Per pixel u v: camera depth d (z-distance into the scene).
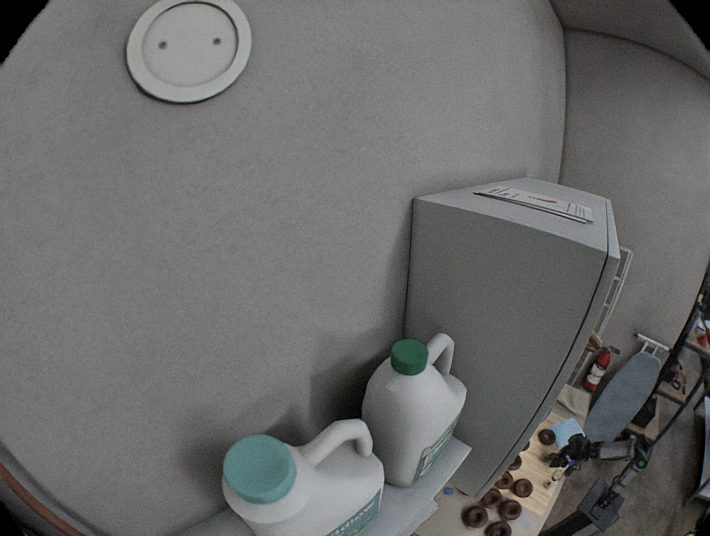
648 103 0.811
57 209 0.136
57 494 0.141
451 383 0.434
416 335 0.556
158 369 0.246
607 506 0.681
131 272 0.203
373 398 0.370
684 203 0.856
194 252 0.243
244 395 0.342
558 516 1.329
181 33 0.149
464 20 0.383
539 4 0.640
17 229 0.108
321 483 0.253
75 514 0.158
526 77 0.670
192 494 0.318
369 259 0.428
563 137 1.332
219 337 0.291
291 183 0.293
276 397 0.385
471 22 0.399
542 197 0.495
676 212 0.921
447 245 0.436
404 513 0.390
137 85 0.148
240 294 0.295
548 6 0.728
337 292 0.403
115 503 0.217
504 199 0.461
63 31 0.062
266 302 0.323
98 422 0.199
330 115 0.292
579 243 0.286
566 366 0.344
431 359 0.379
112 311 0.197
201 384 0.290
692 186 0.772
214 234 0.252
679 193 0.867
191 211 0.228
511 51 0.552
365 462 0.331
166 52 0.150
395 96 0.347
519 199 0.451
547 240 0.318
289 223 0.309
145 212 0.197
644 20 0.369
